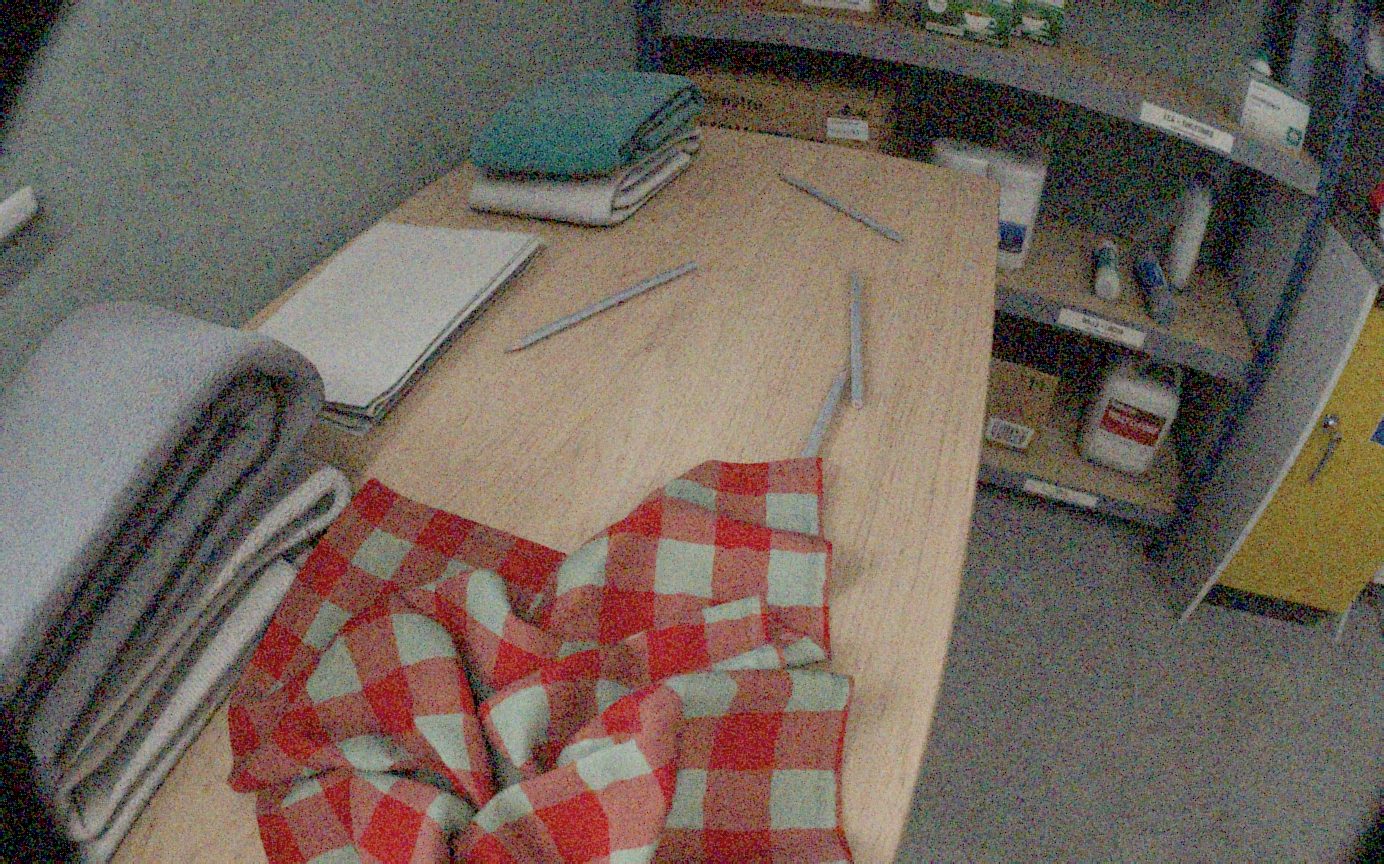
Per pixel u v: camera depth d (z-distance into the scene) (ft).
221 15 1.319
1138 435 4.267
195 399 0.816
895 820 0.847
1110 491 4.402
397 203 2.351
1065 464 4.601
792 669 1.038
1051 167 4.442
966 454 1.383
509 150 1.969
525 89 2.873
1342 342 2.549
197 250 1.553
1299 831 2.693
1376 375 2.560
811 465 1.317
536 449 1.382
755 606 1.072
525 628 0.935
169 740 0.779
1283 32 2.900
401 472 1.327
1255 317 3.775
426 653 0.922
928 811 3.323
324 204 2.004
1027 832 3.156
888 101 3.640
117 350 0.873
